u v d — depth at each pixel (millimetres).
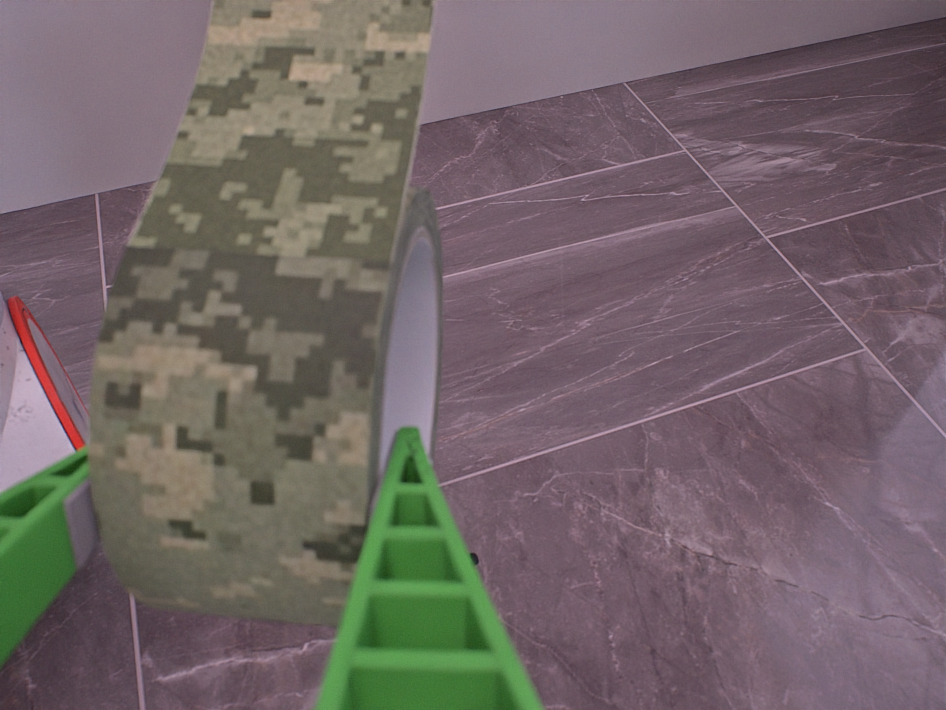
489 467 568
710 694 465
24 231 738
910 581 511
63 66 679
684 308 671
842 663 477
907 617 495
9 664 477
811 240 727
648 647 484
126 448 138
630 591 507
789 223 743
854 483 559
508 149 820
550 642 486
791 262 708
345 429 135
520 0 785
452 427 591
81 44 671
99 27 667
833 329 655
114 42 679
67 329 657
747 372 625
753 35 920
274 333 138
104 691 467
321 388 135
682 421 594
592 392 612
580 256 713
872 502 549
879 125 848
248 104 167
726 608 500
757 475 563
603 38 851
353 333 137
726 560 521
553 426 592
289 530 140
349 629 102
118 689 468
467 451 577
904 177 789
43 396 314
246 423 136
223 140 162
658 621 494
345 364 136
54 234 735
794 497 552
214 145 162
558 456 574
